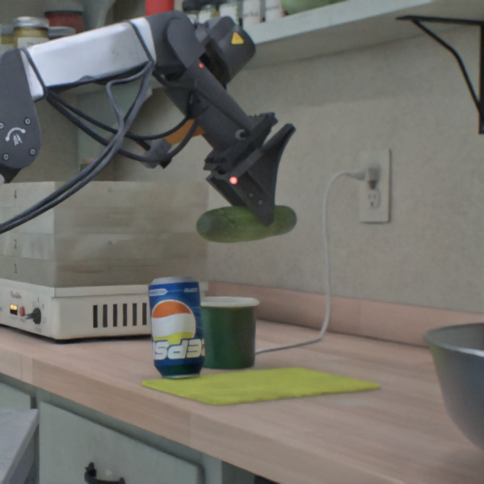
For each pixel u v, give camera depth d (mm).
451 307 1615
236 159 1344
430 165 1647
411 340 1670
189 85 1300
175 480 1232
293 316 1943
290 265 1976
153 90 2422
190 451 1225
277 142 1327
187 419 1170
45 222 1700
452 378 836
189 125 1336
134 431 1348
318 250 1900
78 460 1470
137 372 1421
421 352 1594
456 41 1592
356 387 1277
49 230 1687
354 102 1803
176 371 1337
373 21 1518
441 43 1504
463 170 1586
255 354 1461
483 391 801
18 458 1069
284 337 1774
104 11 2447
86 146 2527
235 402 1199
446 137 1615
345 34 1637
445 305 1626
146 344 1696
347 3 1519
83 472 1457
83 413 1483
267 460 1036
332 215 1862
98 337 1785
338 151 1843
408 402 1203
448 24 1547
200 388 1276
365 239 1786
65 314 1688
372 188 1758
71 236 1691
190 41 1290
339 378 1342
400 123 1704
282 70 1982
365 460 938
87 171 1116
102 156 1129
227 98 1329
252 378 1345
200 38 1326
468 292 1583
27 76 1190
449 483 861
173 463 1235
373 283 1771
